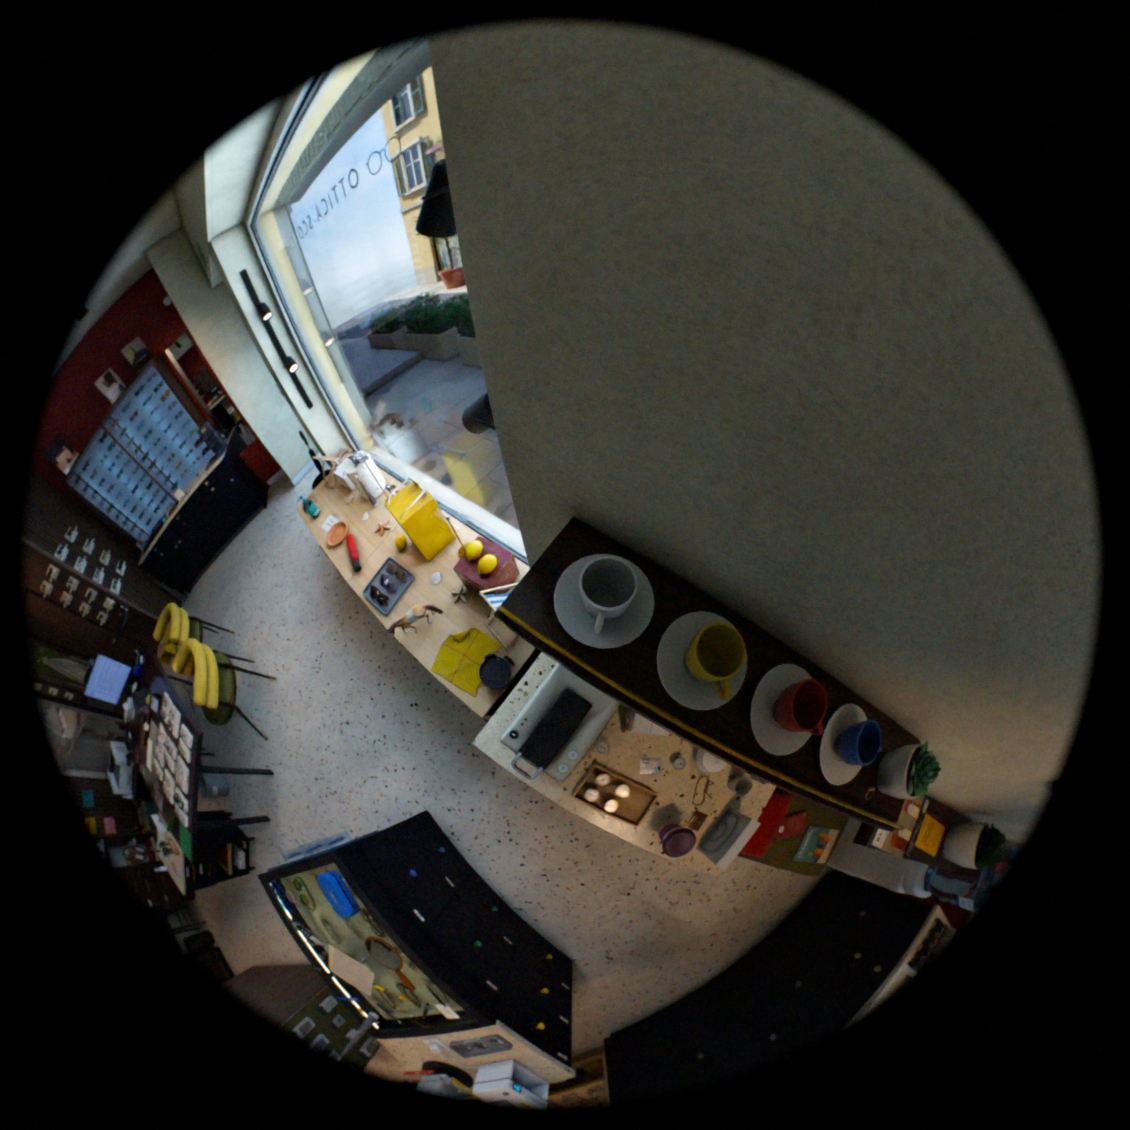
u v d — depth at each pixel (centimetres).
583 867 110.1
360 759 137.3
